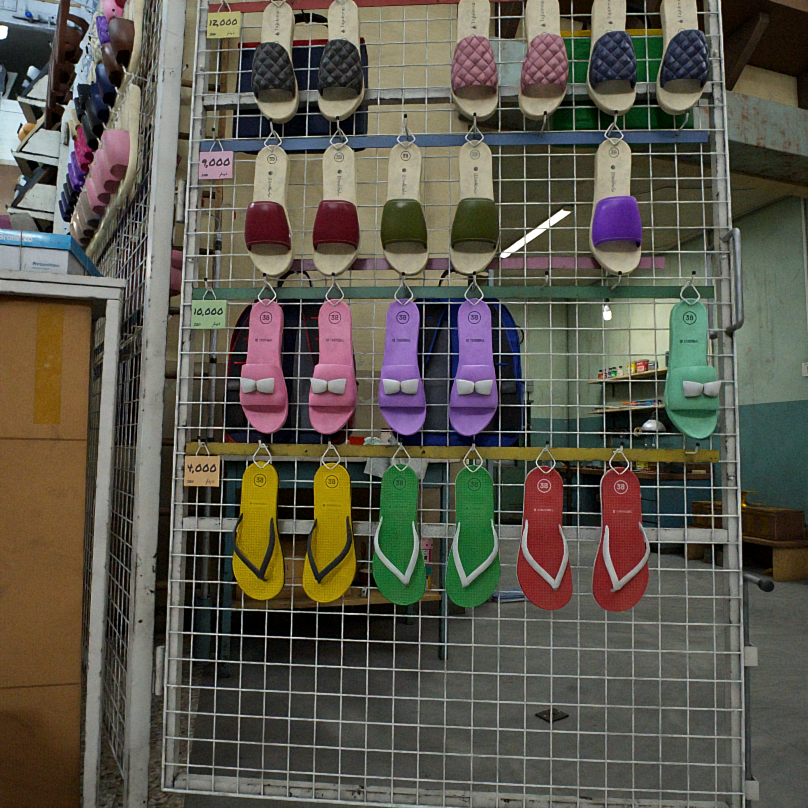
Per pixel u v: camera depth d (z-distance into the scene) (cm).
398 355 111.2
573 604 302.0
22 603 116.5
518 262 115.2
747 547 425.6
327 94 116.5
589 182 398.1
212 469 114.6
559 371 681.2
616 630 258.4
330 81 112.8
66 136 258.5
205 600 198.1
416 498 108.7
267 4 122.7
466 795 108.5
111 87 149.4
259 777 138.8
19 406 116.0
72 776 119.2
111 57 141.6
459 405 106.6
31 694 117.1
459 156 112.7
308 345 120.4
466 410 109.5
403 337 111.2
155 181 120.8
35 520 117.0
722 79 114.8
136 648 113.4
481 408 109.4
